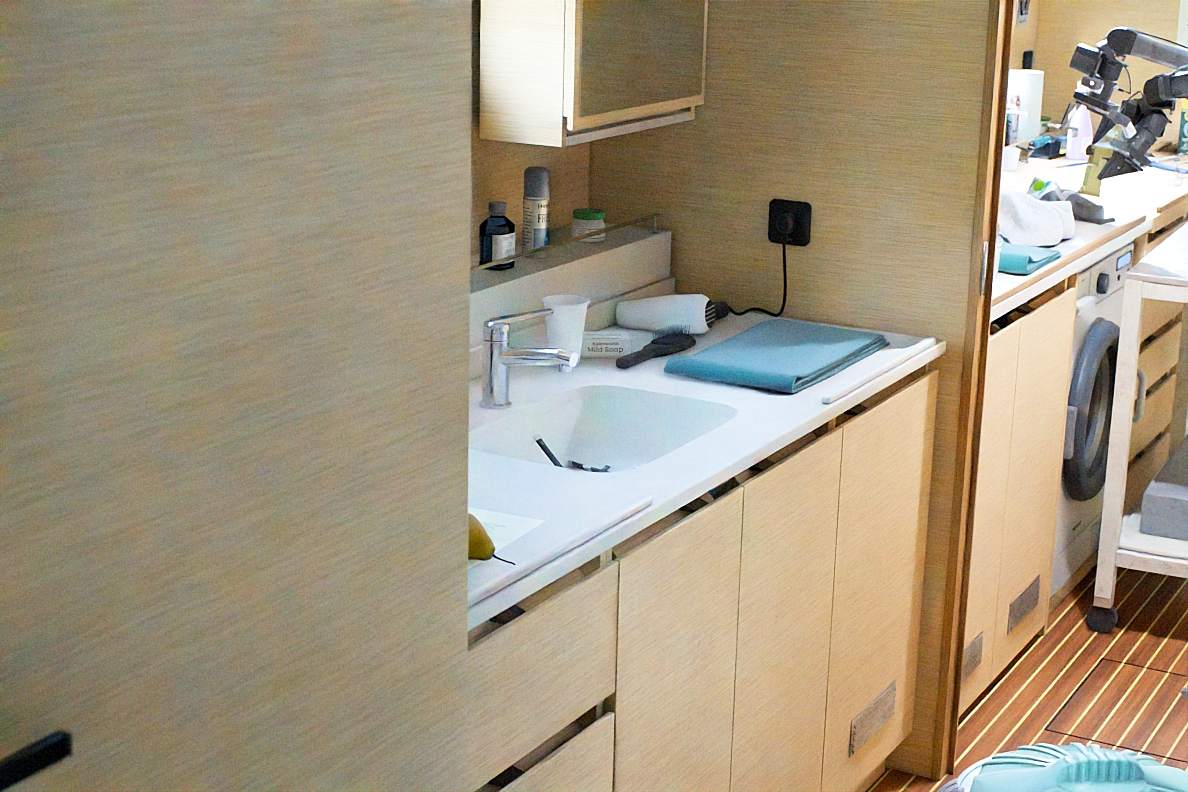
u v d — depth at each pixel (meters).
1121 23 6.173
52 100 1.366
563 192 3.750
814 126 3.579
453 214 1.843
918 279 3.544
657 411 3.131
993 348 3.786
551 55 3.224
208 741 1.633
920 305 3.554
